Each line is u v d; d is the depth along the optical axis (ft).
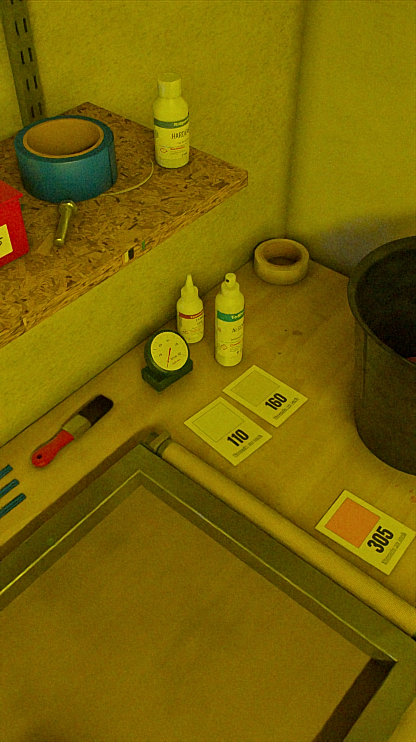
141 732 2.698
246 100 3.884
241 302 3.753
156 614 3.020
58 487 3.479
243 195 4.325
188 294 3.966
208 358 4.108
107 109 3.117
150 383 3.905
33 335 3.449
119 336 4.019
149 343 3.789
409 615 2.889
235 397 3.885
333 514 3.366
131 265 3.790
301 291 4.534
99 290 3.680
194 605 3.049
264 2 3.602
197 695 2.787
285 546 3.154
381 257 3.399
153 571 3.160
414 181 4.058
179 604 3.058
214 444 3.657
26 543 3.120
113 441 3.680
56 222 2.324
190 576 3.150
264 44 3.769
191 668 2.867
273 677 2.843
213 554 3.226
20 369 3.495
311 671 2.855
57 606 3.050
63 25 2.730
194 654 2.901
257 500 3.288
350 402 3.873
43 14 2.638
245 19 3.551
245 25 3.573
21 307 2.030
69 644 2.934
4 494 3.442
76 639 2.949
